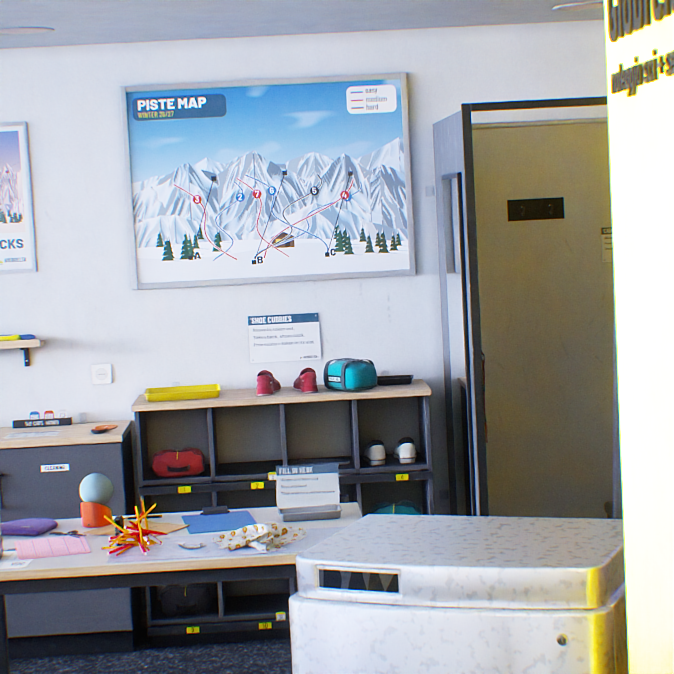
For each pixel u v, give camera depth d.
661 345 3.010
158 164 6.994
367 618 3.710
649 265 3.072
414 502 7.135
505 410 7.147
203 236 7.026
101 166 6.998
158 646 6.834
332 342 7.095
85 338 7.055
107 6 5.689
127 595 6.689
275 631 6.846
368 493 7.125
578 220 7.091
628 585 3.424
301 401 6.701
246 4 5.836
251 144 7.001
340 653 3.750
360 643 3.724
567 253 7.101
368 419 7.099
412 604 3.696
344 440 7.102
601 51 7.036
